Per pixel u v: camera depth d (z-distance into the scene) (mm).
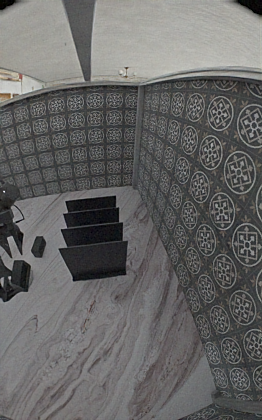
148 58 1705
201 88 285
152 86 558
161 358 409
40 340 421
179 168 528
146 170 889
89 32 96
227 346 300
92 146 900
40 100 596
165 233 741
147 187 917
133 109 770
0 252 683
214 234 391
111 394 305
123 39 959
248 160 235
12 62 872
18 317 467
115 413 244
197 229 474
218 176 341
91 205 715
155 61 1836
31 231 809
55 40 720
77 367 371
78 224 663
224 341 319
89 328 485
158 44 1037
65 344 429
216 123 292
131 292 601
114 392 312
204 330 431
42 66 1558
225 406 167
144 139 830
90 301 564
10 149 744
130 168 1074
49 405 228
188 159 460
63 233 560
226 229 341
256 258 247
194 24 366
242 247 290
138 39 943
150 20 459
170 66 2010
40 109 637
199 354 404
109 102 714
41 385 286
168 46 1049
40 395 252
